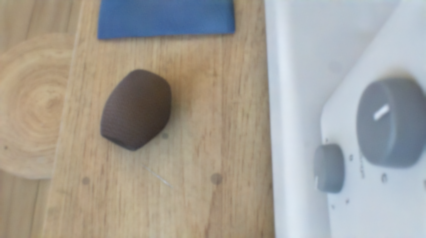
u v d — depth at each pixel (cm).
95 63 38.9
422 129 12.8
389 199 15.8
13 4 132.2
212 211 33.5
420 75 13.5
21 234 103.9
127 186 34.3
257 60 39.0
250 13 41.1
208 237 32.7
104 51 39.4
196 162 35.1
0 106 68.1
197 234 32.8
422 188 13.3
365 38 30.4
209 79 38.2
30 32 127.9
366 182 18.3
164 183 34.4
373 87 14.5
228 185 34.3
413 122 12.8
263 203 33.7
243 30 40.3
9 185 108.9
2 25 129.0
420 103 12.9
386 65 16.3
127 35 39.2
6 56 71.9
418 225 13.5
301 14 31.2
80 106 37.2
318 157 22.8
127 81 33.1
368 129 14.9
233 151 35.5
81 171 34.8
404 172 14.6
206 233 32.8
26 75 70.4
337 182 21.2
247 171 34.8
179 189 34.2
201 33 39.3
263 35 40.1
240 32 40.2
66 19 129.8
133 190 34.2
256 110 37.0
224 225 33.0
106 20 39.7
